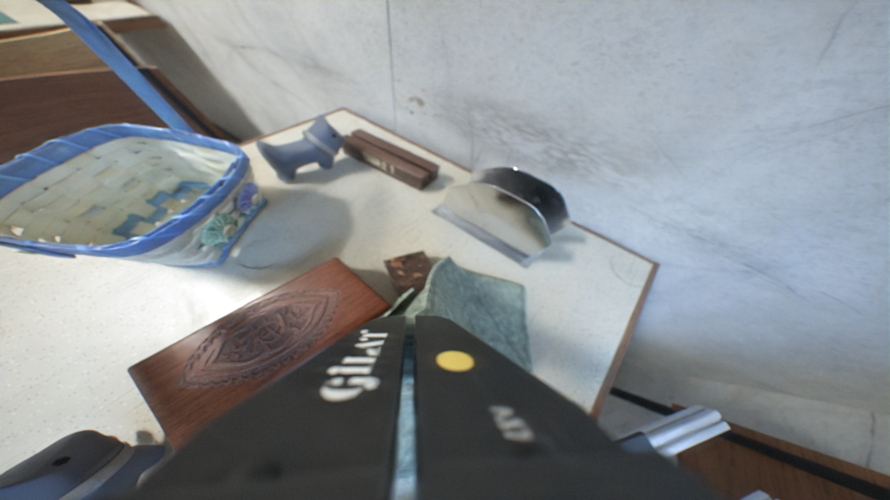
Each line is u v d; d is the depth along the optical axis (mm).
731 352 446
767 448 272
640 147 256
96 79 381
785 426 427
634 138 252
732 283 327
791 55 161
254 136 1072
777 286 296
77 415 196
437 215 353
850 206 204
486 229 322
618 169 288
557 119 280
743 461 283
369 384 51
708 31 172
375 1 287
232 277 271
